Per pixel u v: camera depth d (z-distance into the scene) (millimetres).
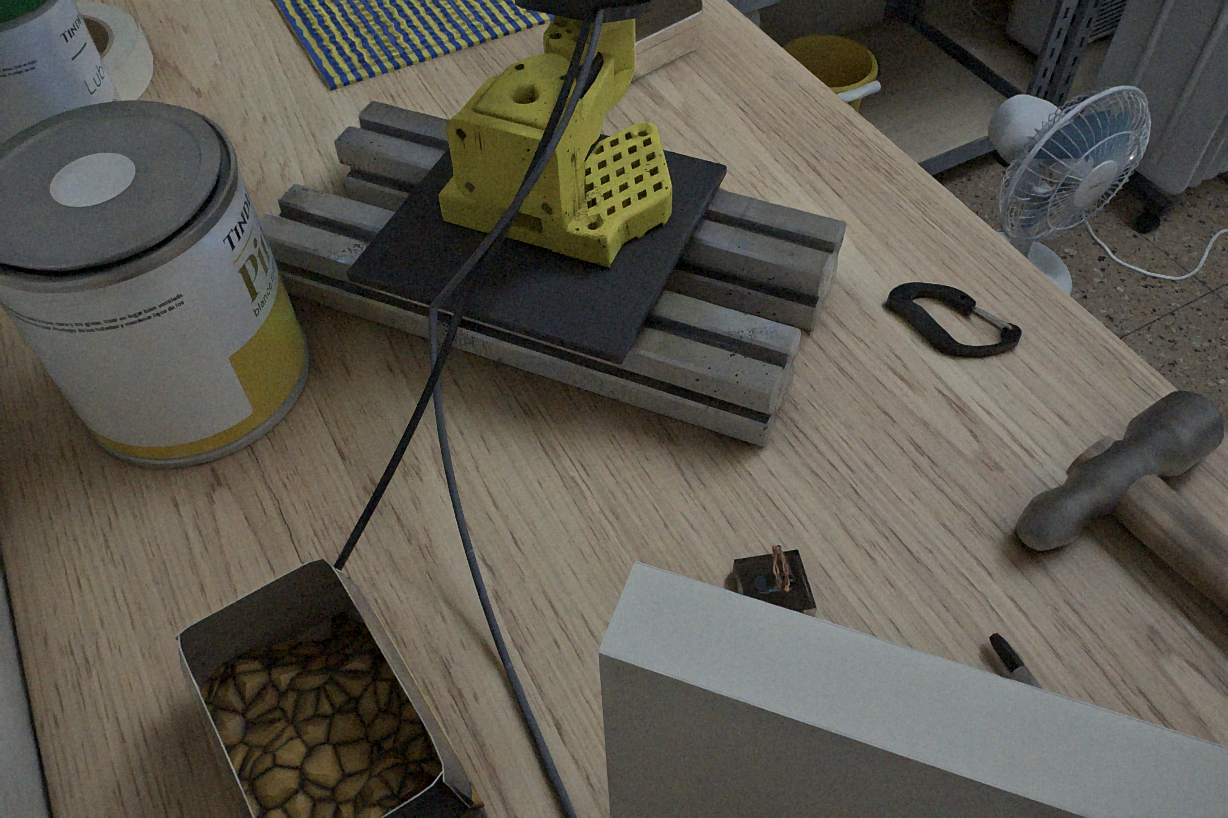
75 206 379
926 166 1779
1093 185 1466
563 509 433
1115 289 1705
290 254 486
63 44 467
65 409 472
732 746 213
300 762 347
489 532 426
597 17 425
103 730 376
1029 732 188
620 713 221
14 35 448
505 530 427
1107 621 396
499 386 475
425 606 406
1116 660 385
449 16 669
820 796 217
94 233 370
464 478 444
